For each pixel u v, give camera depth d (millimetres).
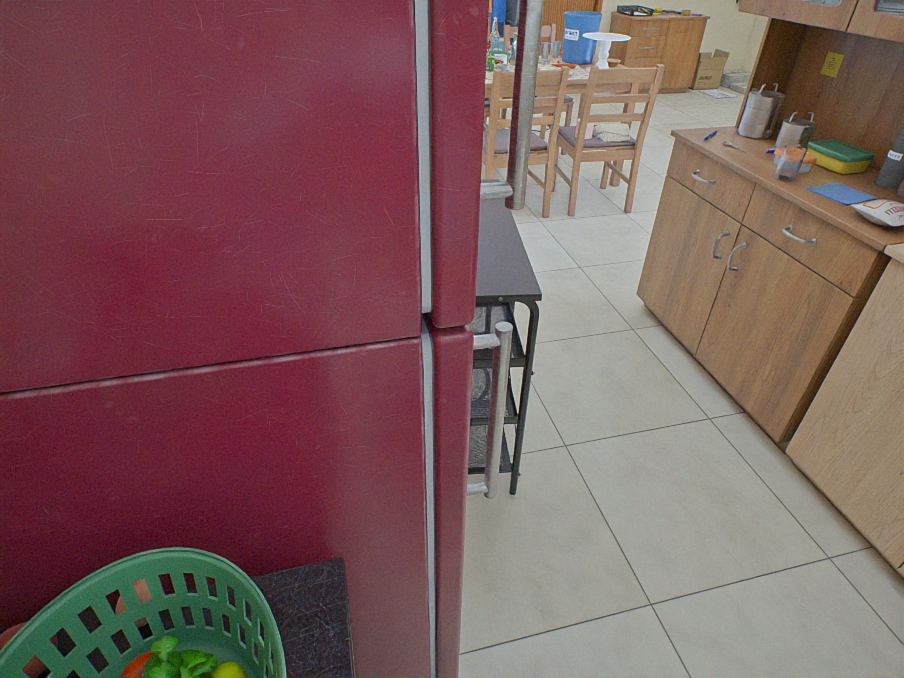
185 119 440
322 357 608
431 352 659
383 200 520
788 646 1456
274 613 651
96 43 397
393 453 727
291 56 432
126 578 567
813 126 1985
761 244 1886
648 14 5885
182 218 484
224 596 581
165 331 543
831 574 1621
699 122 5410
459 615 1035
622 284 2923
